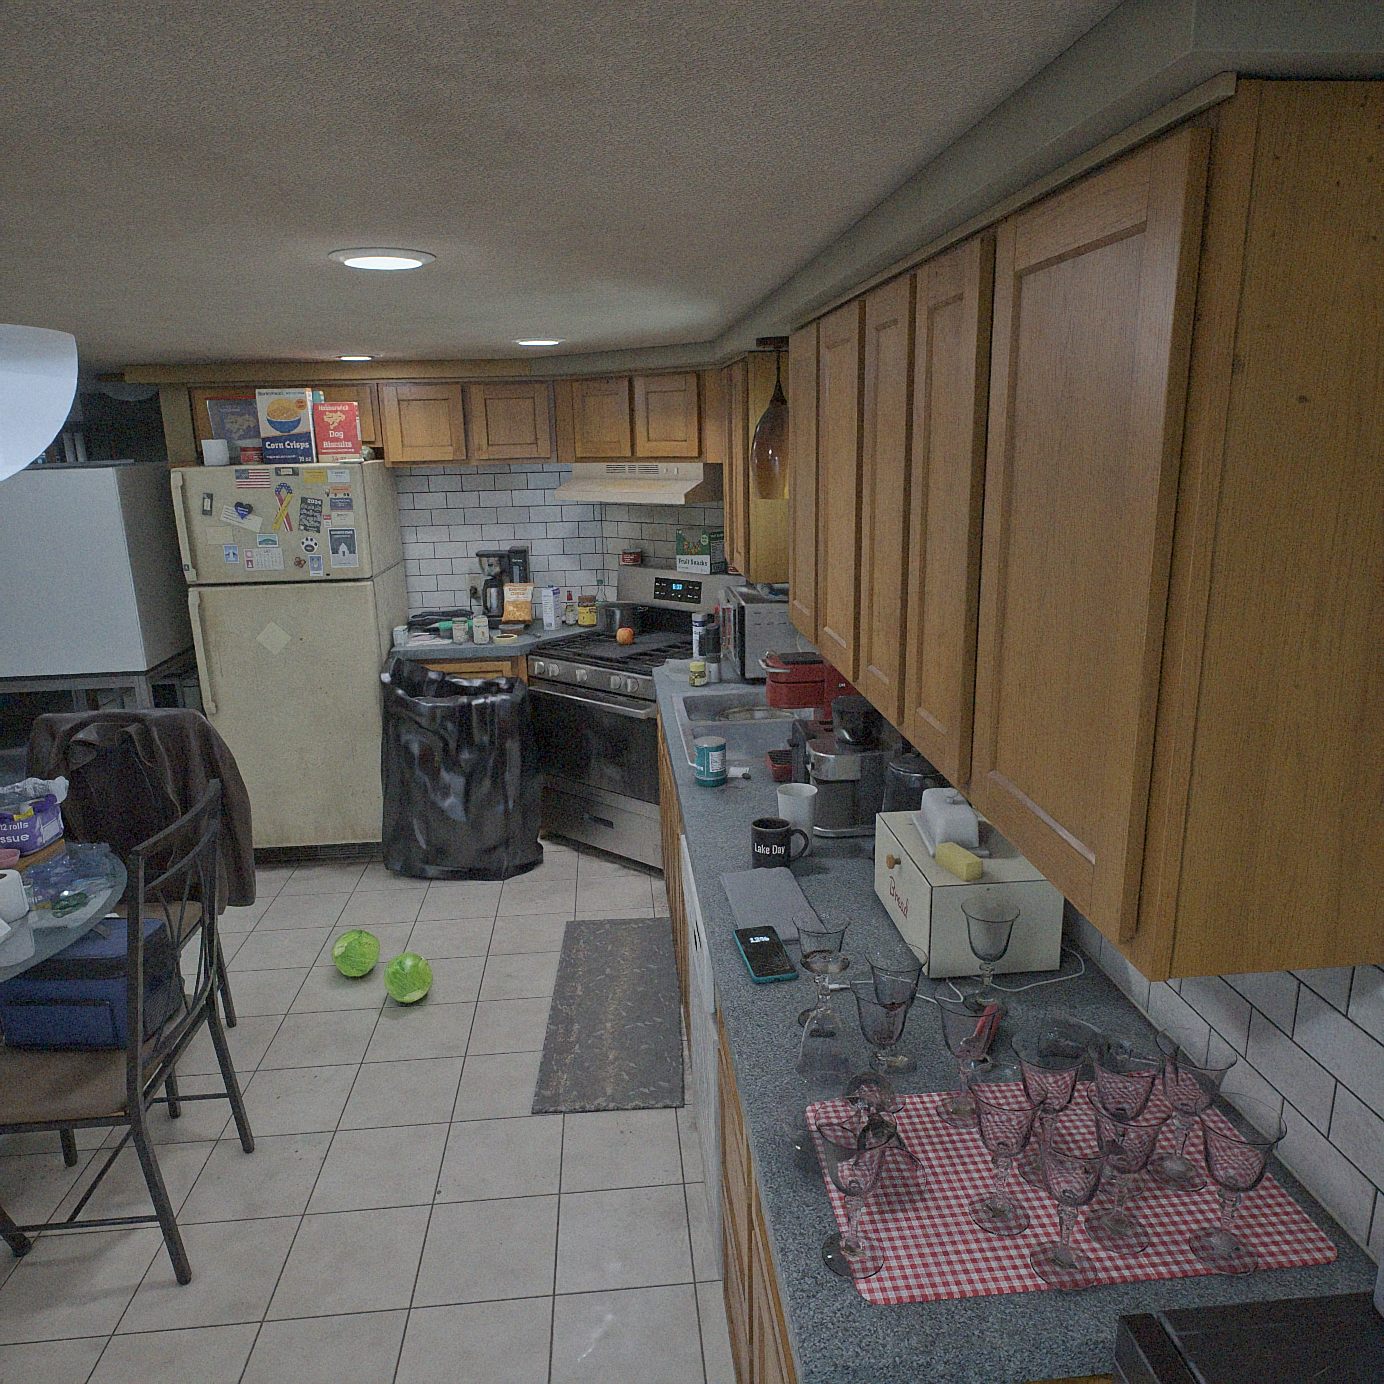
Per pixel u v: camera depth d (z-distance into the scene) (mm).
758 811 2438
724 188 1409
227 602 4109
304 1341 2115
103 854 3180
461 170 1281
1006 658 1242
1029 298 1131
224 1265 2316
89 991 2287
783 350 3372
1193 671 888
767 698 2640
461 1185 2546
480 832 4228
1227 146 790
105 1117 2155
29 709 7251
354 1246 2362
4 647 4153
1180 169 818
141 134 1102
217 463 4090
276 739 4264
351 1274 2283
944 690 1479
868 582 1856
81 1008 2283
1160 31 763
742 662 3634
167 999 2216
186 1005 2308
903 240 1437
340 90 978
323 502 4046
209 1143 2721
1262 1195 1192
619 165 1275
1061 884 1098
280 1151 2684
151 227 1574
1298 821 939
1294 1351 774
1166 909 945
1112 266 946
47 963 2267
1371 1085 1094
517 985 3467
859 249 1653
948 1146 1286
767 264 2062
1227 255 804
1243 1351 775
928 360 1472
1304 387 839
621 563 4940
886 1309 1053
